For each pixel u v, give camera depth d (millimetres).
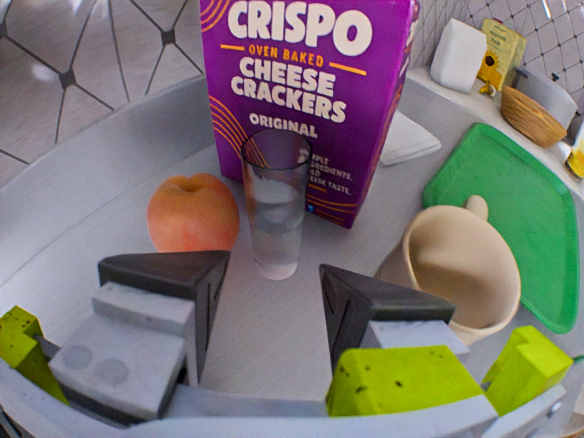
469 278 177
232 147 256
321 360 184
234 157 265
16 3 61
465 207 171
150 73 232
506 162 383
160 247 181
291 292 220
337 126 185
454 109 507
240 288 219
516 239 266
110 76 198
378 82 148
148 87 241
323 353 188
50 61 135
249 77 188
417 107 478
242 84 196
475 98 599
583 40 359
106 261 51
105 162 239
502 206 303
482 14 677
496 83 704
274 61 169
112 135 229
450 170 323
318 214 268
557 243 266
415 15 117
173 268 60
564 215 308
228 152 265
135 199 275
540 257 248
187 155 326
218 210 190
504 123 520
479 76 761
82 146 206
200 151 335
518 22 573
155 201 177
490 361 176
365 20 122
